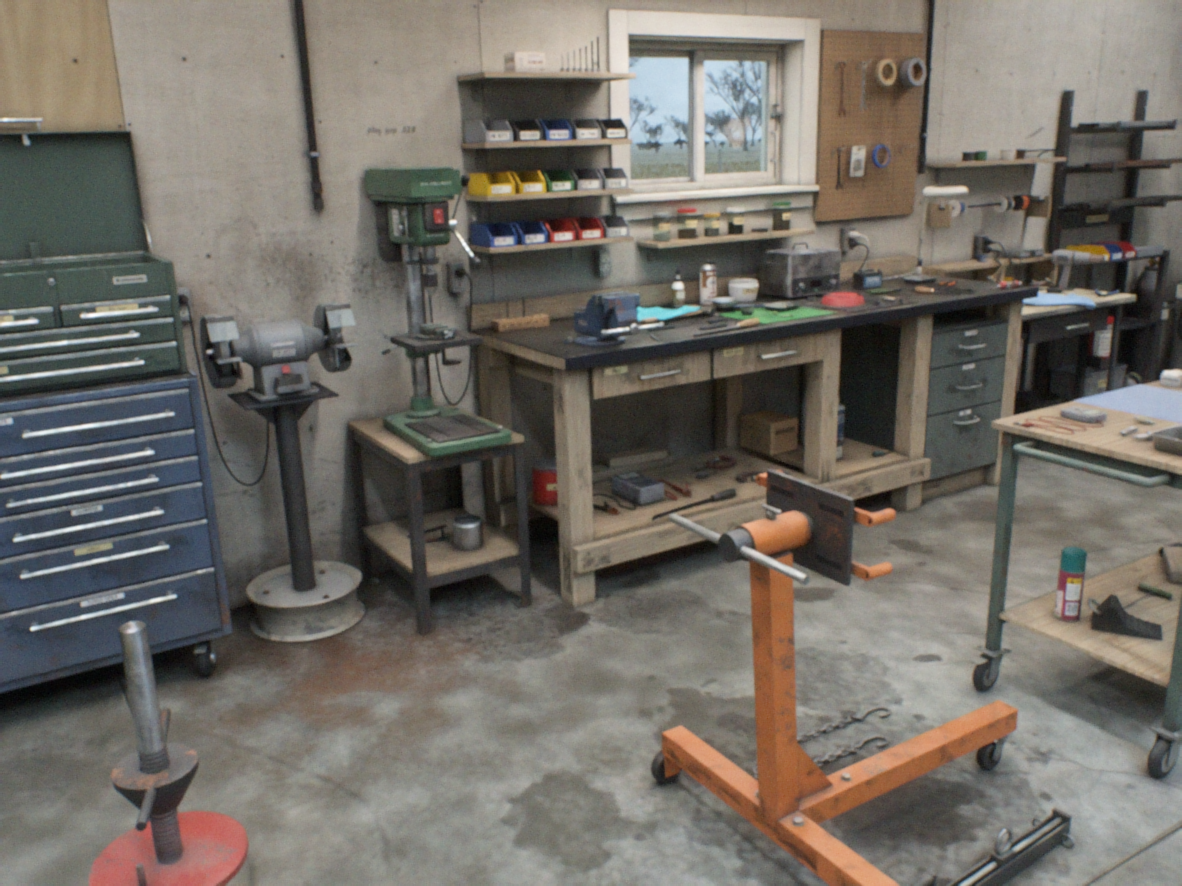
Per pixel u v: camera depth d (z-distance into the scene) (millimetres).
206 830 1367
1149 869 2263
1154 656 2673
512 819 2498
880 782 2371
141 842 1347
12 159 3017
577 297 4095
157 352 2945
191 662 3326
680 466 4358
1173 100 5932
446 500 4040
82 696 3136
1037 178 5460
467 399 3988
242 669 3271
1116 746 2718
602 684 3111
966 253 5300
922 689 3027
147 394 2900
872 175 4800
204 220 3344
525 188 3709
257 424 3584
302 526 3497
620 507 3888
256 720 2972
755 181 4622
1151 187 6009
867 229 4897
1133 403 2949
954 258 5261
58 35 3021
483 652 3332
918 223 5067
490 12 3689
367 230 3633
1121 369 5787
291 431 3403
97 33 3071
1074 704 2923
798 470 5017
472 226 3795
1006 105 5208
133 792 1235
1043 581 3728
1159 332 5885
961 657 3205
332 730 2909
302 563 3528
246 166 3374
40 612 2881
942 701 2960
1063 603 2869
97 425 2813
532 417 4160
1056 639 2794
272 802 2593
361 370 3737
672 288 4235
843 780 2338
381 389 3794
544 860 2351
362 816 2528
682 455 4614
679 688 3075
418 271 3517
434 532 3780
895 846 2361
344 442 3765
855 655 3238
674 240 4216
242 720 2975
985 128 5165
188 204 3308
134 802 1252
